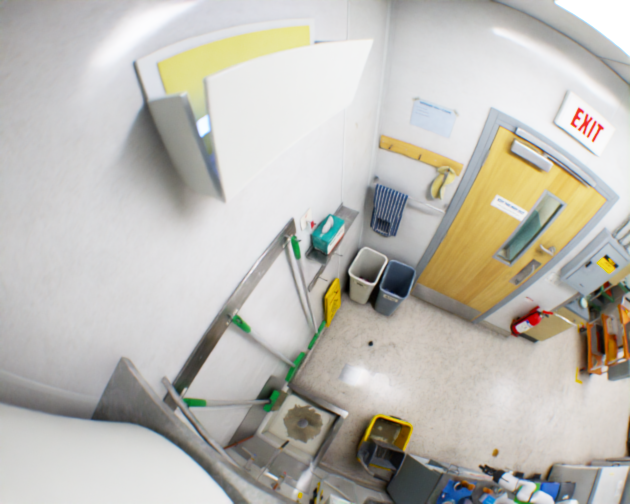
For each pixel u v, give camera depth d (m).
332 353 2.207
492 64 0.635
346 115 0.849
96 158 0.183
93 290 0.241
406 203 1.562
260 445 1.377
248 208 0.585
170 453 0.201
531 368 1.951
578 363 1.836
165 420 0.270
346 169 1.125
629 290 1.359
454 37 0.627
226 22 0.232
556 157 0.732
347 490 1.182
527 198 1.038
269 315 0.995
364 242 2.252
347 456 1.641
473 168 1.130
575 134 0.567
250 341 0.910
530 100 0.649
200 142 0.244
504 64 0.598
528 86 0.604
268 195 0.643
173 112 0.206
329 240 1.032
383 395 1.970
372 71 0.850
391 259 2.245
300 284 1.209
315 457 1.488
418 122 1.108
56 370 0.160
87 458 0.073
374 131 1.266
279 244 0.805
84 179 0.177
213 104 0.190
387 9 0.631
